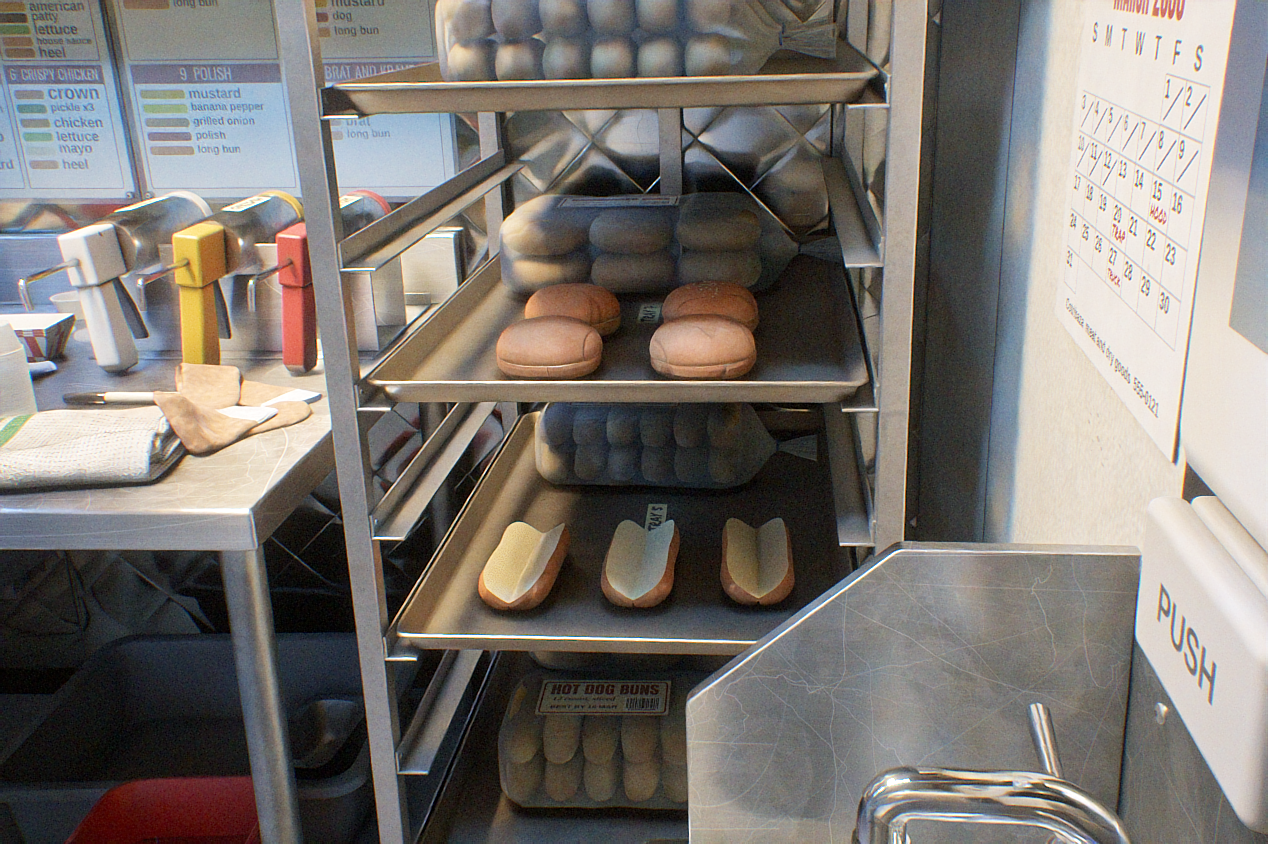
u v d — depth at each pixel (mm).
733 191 1681
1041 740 564
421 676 1986
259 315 1503
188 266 1385
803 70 1367
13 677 2058
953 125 1461
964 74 1381
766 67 1442
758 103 986
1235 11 304
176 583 1972
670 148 1645
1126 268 730
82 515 1068
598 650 1164
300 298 1388
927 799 446
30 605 2010
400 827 1235
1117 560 619
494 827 1326
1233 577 300
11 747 1644
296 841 1227
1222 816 515
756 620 1218
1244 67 297
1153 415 678
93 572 1979
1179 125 640
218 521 1057
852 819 684
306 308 1397
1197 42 617
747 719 670
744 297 1261
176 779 1467
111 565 1972
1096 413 807
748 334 1138
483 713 1505
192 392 1329
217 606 1978
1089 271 815
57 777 1721
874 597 639
